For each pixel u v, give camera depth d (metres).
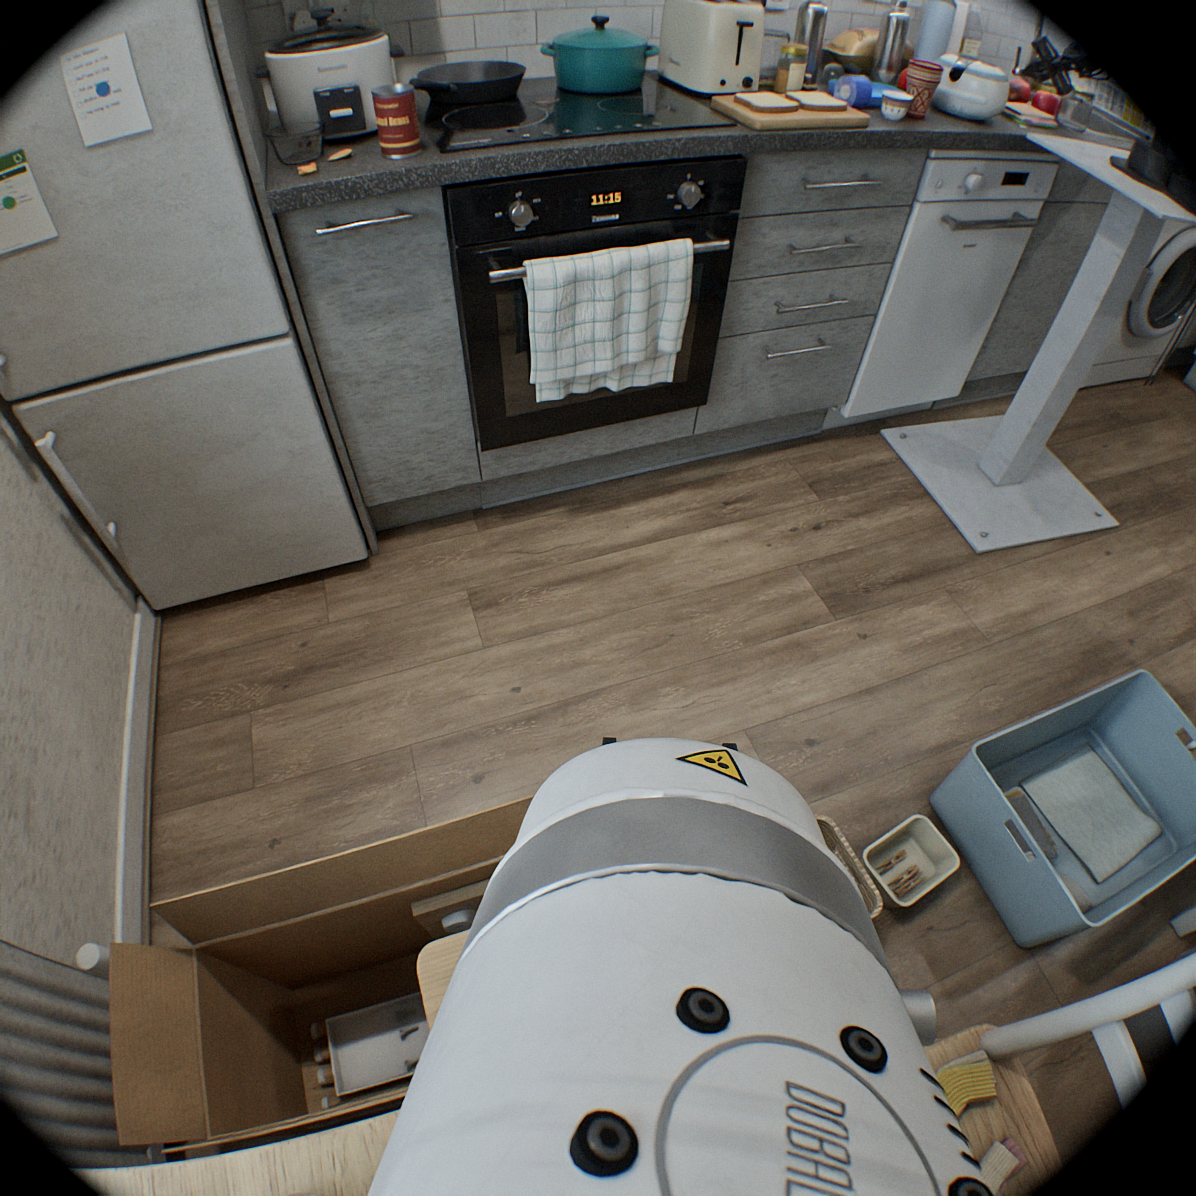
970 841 1.179
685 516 1.808
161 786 1.319
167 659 1.521
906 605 1.606
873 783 1.317
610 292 1.259
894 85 1.533
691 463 1.949
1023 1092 0.608
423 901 0.891
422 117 1.240
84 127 0.813
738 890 0.089
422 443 1.533
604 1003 0.070
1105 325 1.453
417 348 1.351
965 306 1.711
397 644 1.545
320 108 1.085
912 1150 0.056
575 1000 0.071
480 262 1.213
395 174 1.052
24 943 0.820
